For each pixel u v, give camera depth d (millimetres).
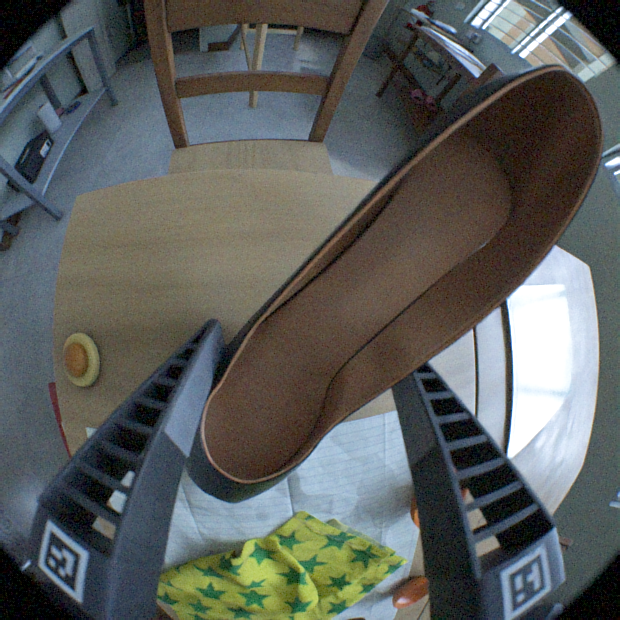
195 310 133
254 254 147
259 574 96
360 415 148
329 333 114
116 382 113
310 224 159
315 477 134
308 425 129
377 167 1137
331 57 1322
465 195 71
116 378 113
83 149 723
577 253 633
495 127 58
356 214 58
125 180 795
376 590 122
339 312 104
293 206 158
